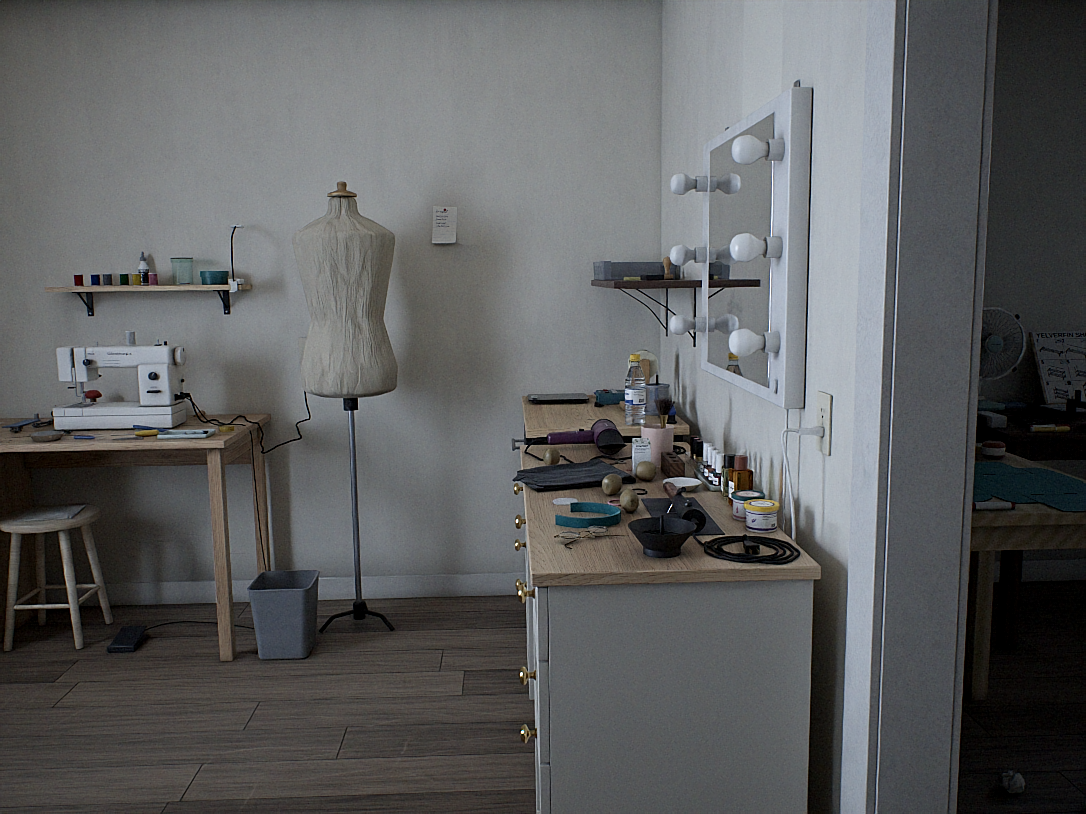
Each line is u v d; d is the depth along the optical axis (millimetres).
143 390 3221
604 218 3561
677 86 3183
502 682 2938
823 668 1795
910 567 1488
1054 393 3551
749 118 2090
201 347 3562
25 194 3458
